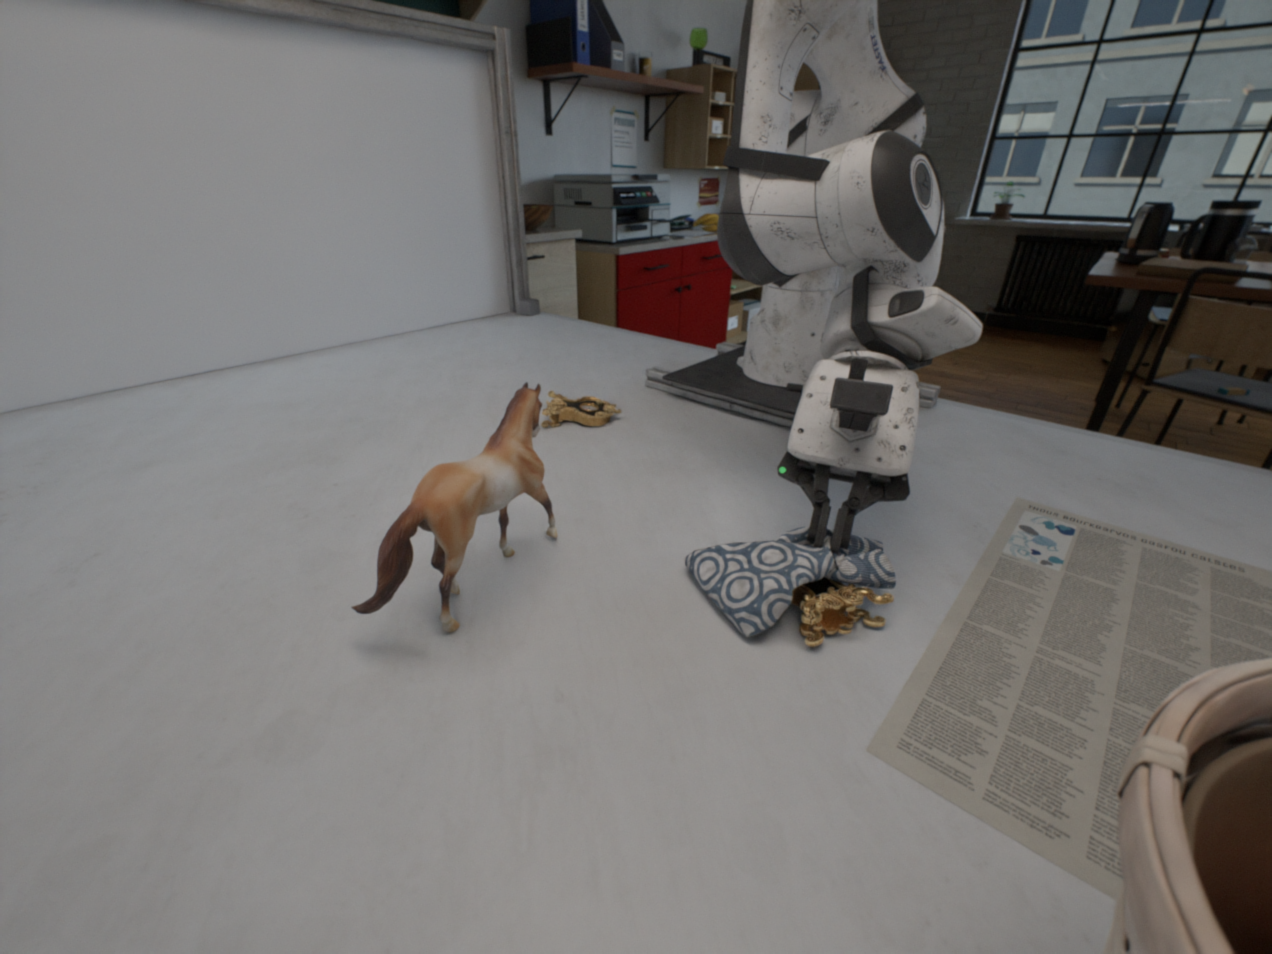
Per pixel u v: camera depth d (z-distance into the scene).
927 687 0.414
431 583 0.519
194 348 1.038
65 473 0.707
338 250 1.164
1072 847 0.316
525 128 2.748
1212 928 0.129
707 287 3.347
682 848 0.316
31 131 0.816
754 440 0.796
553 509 0.633
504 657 0.440
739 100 0.520
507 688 0.413
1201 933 0.129
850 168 0.451
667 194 2.980
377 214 1.198
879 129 0.696
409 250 1.272
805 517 0.618
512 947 0.275
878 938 0.279
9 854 0.313
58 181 0.850
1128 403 3.134
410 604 0.493
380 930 0.281
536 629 0.467
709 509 0.633
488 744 0.373
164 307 0.988
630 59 3.108
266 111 1.006
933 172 0.470
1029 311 4.411
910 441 0.475
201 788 0.346
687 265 3.131
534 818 0.330
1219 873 0.216
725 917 0.286
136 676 0.423
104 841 0.319
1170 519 0.616
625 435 0.810
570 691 0.411
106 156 0.879
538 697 0.406
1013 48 4.072
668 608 0.489
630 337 1.291
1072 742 0.374
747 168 0.518
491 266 1.439
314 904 0.291
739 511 0.629
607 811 0.334
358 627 0.468
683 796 0.342
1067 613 0.484
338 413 0.883
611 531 0.594
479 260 1.409
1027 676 0.423
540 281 2.340
